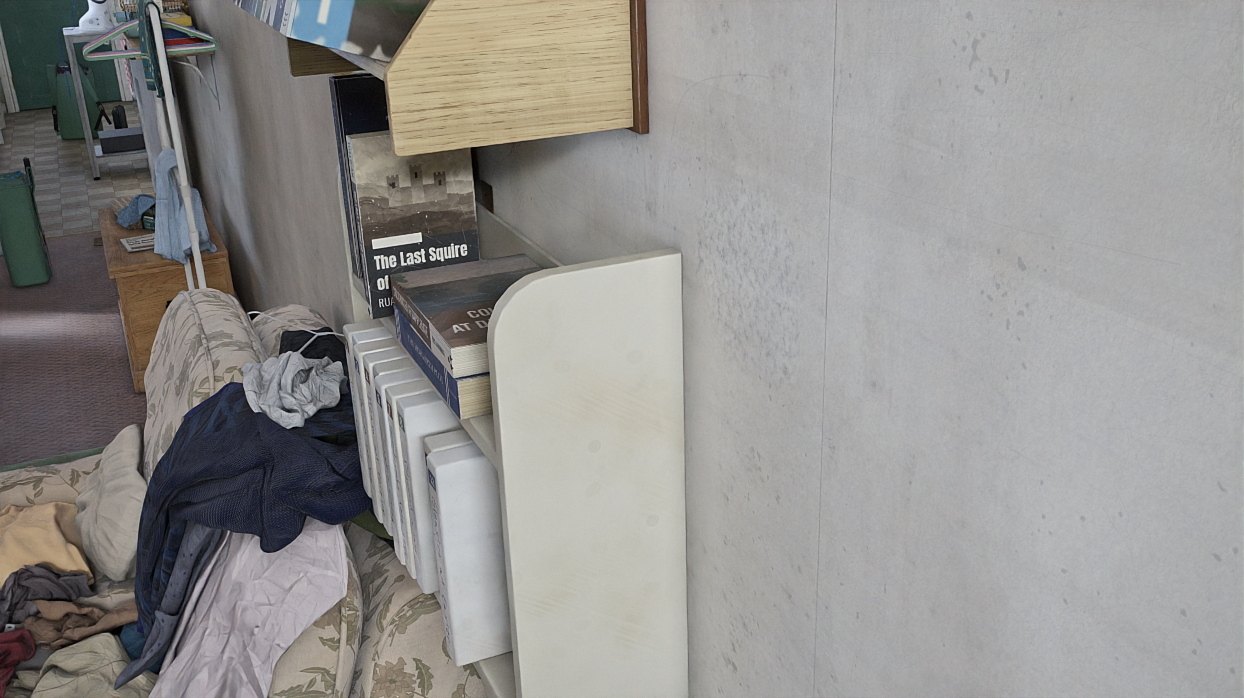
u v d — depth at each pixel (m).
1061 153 0.506
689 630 0.983
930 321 0.610
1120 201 0.482
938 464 0.627
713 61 0.767
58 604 2.193
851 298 0.673
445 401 1.000
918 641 0.675
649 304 0.865
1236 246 0.436
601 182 0.977
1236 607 0.466
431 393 1.125
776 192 0.726
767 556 0.828
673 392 0.900
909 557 0.668
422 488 1.131
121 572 2.375
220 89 4.288
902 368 0.640
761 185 0.741
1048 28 0.500
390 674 1.711
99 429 4.212
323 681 1.636
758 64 0.718
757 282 0.769
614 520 0.917
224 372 2.184
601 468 0.896
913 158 0.598
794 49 0.679
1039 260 0.530
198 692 1.634
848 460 0.708
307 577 1.619
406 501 1.165
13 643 2.053
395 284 1.071
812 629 0.788
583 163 1.005
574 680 0.953
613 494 0.908
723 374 0.838
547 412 0.860
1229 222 0.437
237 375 2.185
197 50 3.935
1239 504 0.456
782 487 0.789
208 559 1.745
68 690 1.929
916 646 0.678
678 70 0.815
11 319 5.300
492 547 1.037
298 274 3.322
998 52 0.529
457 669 1.754
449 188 1.140
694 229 0.837
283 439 1.741
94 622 2.218
